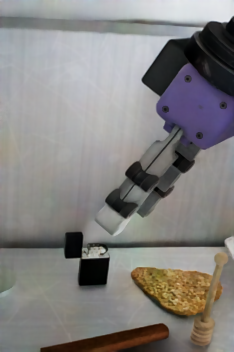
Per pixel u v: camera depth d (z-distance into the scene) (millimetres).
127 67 643
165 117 371
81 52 628
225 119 354
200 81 354
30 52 620
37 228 724
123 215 401
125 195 397
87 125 669
